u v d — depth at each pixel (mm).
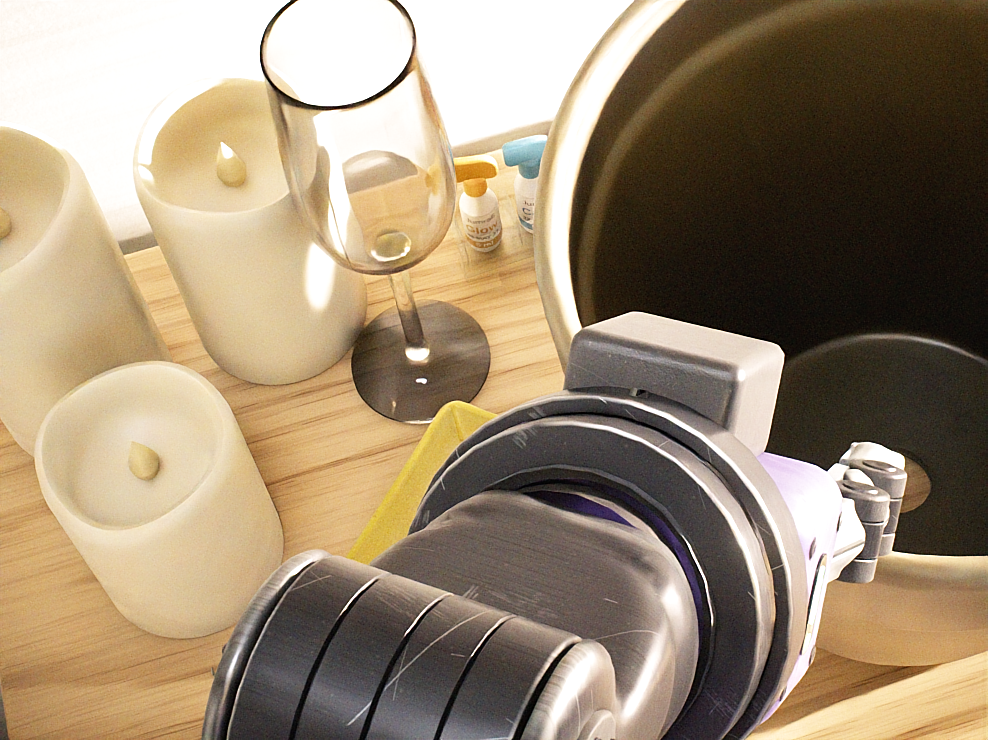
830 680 756
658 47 677
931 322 813
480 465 340
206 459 742
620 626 296
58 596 802
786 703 753
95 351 769
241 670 263
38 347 747
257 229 747
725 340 370
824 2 706
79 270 733
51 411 733
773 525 334
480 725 252
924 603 566
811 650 377
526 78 912
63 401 735
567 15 883
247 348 817
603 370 354
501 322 851
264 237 752
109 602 799
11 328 733
